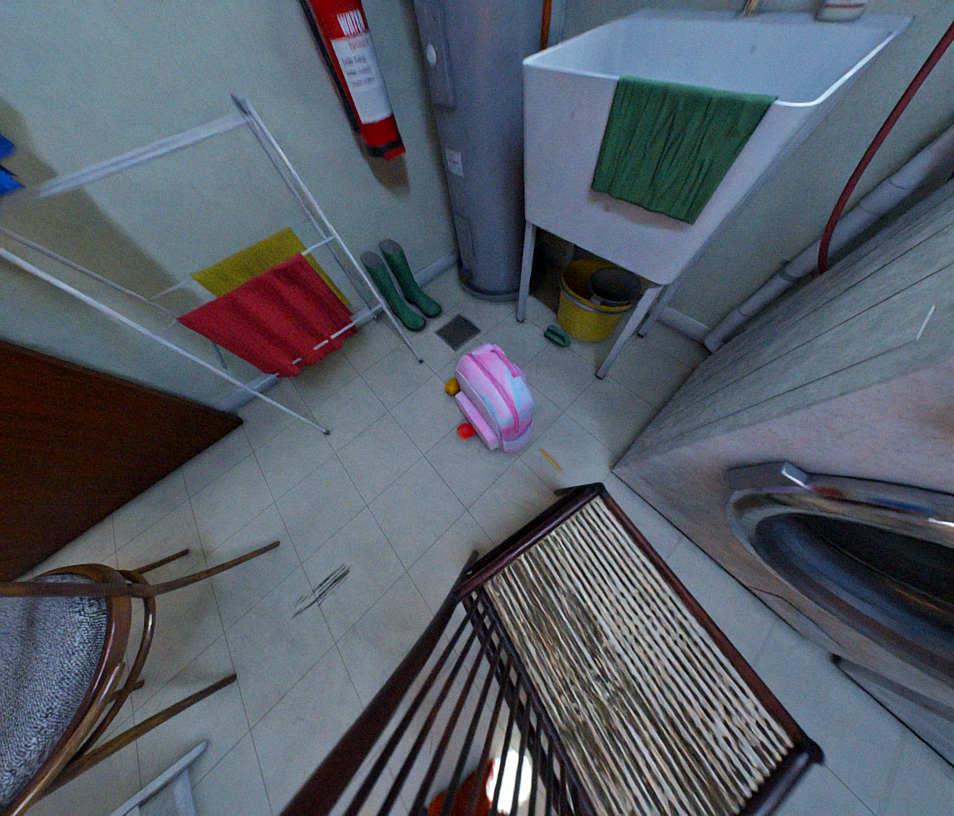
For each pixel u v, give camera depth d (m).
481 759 0.284
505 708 0.703
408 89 0.937
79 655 0.498
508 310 1.392
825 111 0.462
